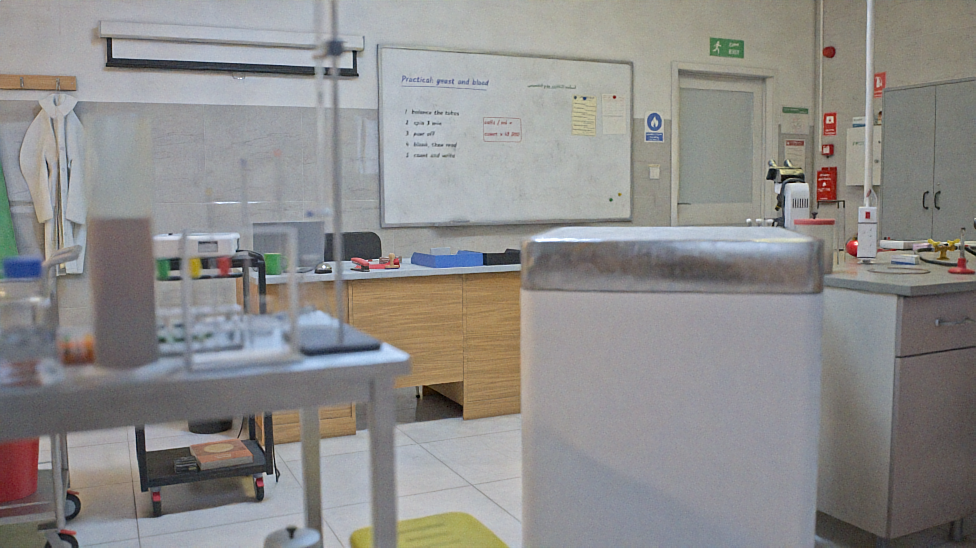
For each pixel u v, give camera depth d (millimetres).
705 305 1934
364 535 1708
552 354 2024
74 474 3315
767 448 1932
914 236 5776
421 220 5650
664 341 1962
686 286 1939
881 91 6445
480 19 5731
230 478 3278
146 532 2737
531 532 2081
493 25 5776
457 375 4077
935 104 5569
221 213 5114
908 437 2360
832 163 6939
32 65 4607
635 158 6354
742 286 1911
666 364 1966
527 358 2047
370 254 4872
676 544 2000
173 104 4945
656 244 1945
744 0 6682
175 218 5002
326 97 5329
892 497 2357
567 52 6036
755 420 1932
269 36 5059
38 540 2659
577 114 6090
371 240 4880
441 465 3428
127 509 2942
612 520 2029
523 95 5896
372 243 4882
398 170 5553
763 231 2293
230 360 1275
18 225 4644
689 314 1944
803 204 3088
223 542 2661
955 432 2451
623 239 1973
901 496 2370
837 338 2519
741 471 1950
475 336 4108
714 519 1974
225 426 3946
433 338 4009
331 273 3781
